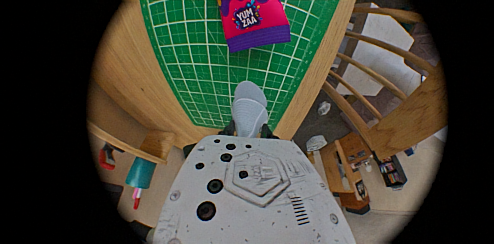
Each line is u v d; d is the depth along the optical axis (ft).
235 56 0.299
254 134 0.451
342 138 8.021
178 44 0.221
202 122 0.624
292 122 0.682
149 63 0.238
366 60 0.773
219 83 0.383
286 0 0.166
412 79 0.338
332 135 7.498
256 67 0.340
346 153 7.128
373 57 0.720
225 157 0.169
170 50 0.227
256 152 0.210
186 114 0.555
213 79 0.363
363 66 0.464
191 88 0.384
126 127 0.477
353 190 4.938
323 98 3.729
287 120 0.657
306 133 6.478
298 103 0.523
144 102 0.413
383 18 0.350
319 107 4.060
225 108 0.515
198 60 0.287
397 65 0.479
